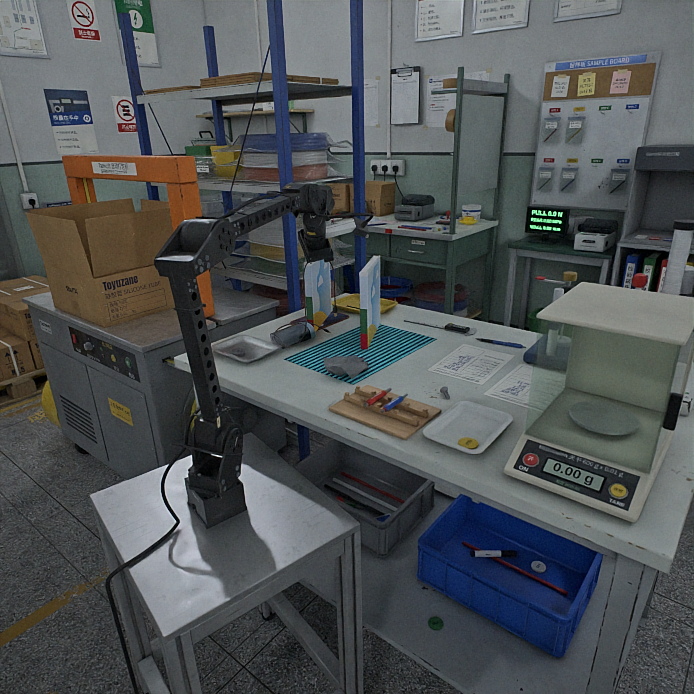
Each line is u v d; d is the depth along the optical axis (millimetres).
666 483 874
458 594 1349
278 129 1750
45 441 2505
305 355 1410
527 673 1175
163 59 4149
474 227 3065
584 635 1259
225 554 958
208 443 1013
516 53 2928
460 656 1217
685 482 875
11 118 3449
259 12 3965
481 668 1189
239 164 1980
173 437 1763
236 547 974
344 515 1047
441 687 1353
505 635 1265
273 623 1543
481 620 1305
